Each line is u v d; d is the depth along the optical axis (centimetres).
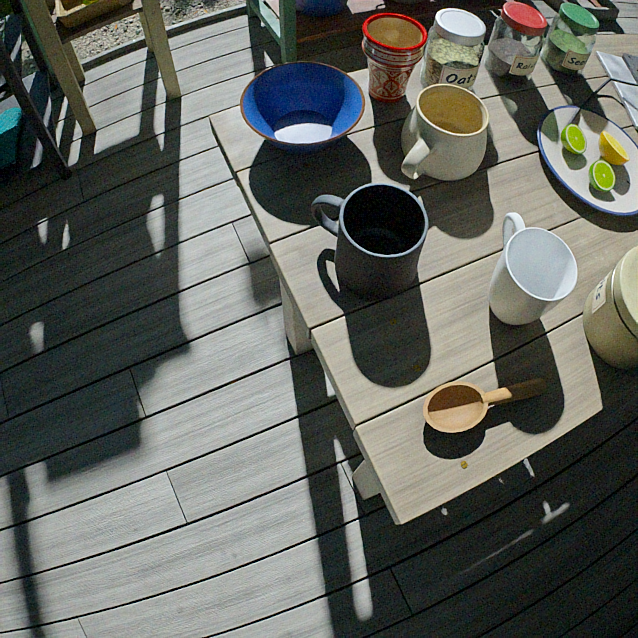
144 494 126.6
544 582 117.6
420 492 50.6
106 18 132.1
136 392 135.8
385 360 55.3
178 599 117.3
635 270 48.2
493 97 68.9
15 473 127.1
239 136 65.5
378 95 66.5
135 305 144.2
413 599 117.6
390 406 53.7
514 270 56.2
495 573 119.3
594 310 53.7
